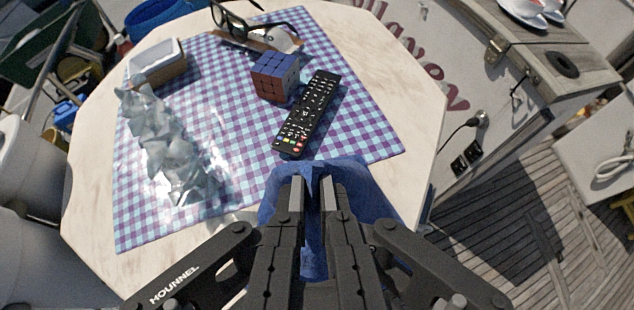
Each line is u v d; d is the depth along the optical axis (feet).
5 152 0.790
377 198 0.645
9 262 0.697
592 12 3.351
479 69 1.622
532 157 3.836
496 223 3.443
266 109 1.180
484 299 0.194
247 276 0.317
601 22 3.255
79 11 2.102
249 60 1.327
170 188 1.056
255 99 1.208
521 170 3.748
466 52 1.669
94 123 1.265
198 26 1.538
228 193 1.033
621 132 2.321
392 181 1.022
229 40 1.313
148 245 0.972
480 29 1.385
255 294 0.202
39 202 1.084
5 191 0.837
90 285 1.244
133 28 2.682
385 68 1.265
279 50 1.198
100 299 1.360
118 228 1.002
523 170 3.747
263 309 0.188
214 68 1.323
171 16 2.778
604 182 2.877
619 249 3.018
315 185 0.405
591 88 1.092
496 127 1.696
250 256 0.306
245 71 1.292
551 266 3.106
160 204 1.031
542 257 3.177
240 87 1.249
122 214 1.025
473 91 1.791
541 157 3.830
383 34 1.388
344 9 1.514
